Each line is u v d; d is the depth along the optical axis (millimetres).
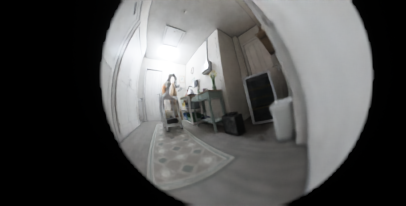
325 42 69
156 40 1396
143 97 1323
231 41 2362
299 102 410
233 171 258
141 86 1354
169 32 1441
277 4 176
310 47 134
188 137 832
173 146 479
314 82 185
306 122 336
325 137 69
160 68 2213
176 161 251
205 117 1504
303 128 345
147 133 499
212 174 215
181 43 2028
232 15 1650
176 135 826
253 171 235
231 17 1707
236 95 1670
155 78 1985
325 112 102
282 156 293
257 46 2028
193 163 299
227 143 698
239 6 1415
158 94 1906
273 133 692
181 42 1989
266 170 215
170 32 1460
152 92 1742
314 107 208
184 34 1745
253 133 852
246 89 1317
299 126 369
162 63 2325
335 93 65
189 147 553
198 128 1329
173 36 1636
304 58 223
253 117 1175
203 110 1819
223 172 248
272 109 593
